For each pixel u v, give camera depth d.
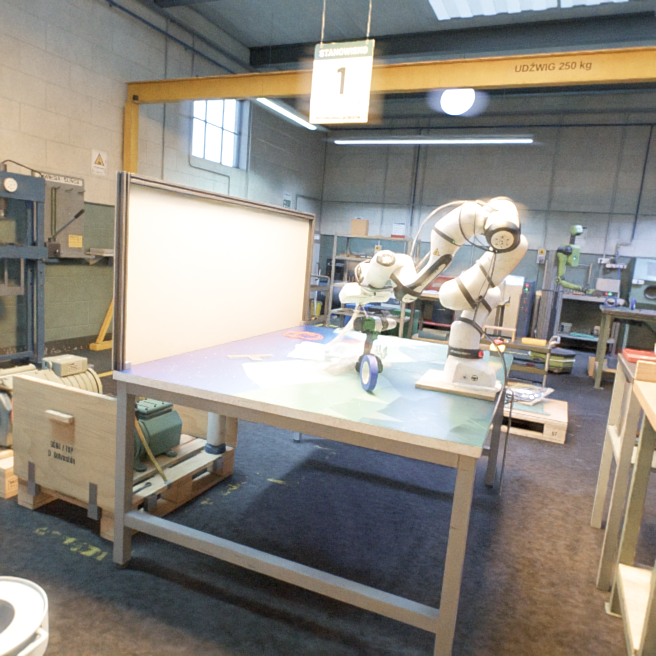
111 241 5.605
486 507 2.676
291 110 6.757
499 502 2.744
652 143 7.796
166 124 6.101
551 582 2.085
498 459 3.342
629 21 5.511
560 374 6.172
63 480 2.167
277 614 1.776
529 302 7.705
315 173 9.696
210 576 1.947
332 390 1.813
